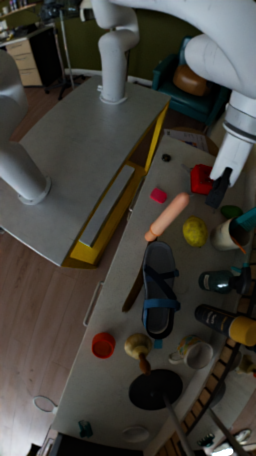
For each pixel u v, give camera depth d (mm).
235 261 512
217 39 63
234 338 277
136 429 368
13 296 1163
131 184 1261
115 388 412
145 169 1283
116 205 1219
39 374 1038
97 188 516
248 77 88
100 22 260
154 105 619
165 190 555
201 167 499
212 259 518
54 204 496
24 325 1123
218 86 1267
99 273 1260
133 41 361
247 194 555
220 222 547
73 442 313
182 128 936
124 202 1228
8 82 186
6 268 1203
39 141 543
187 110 1315
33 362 1058
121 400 402
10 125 254
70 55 1437
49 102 1607
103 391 407
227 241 440
